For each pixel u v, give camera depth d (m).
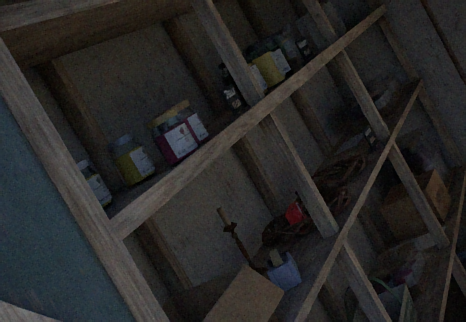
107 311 1.090
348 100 3.984
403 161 2.990
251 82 2.057
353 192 2.429
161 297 1.948
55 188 1.132
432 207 3.292
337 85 3.979
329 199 2.455
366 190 2.422
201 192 2.344
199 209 2.291
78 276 1.076
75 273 1.074
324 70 3.919
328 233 2.107
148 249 1.970
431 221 3.013
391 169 4.016
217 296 1.724
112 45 2.277
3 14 1.245
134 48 2.379
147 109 2.287
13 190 1.049
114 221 1.256
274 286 1.673
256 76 2.281
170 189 1.441
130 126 2.169
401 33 3.915
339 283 2.922
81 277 1.078
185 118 1.828
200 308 1.742
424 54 3.912
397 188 3.520
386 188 3.941
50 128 1.180
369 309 2.132
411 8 3.873
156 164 2.029
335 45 2.804
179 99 2.482
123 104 2.188
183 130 1.676
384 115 3.425
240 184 2.585
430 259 2.992
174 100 2.451
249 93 2.065
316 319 2.628
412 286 2.734
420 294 2.735
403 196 3.345
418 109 3.988
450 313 3.595
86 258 1.094
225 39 2.045
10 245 1.020
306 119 3.353
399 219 3.350
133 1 1.714
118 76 2.230
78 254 1.087
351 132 3.492
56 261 1.059
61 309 1.041
